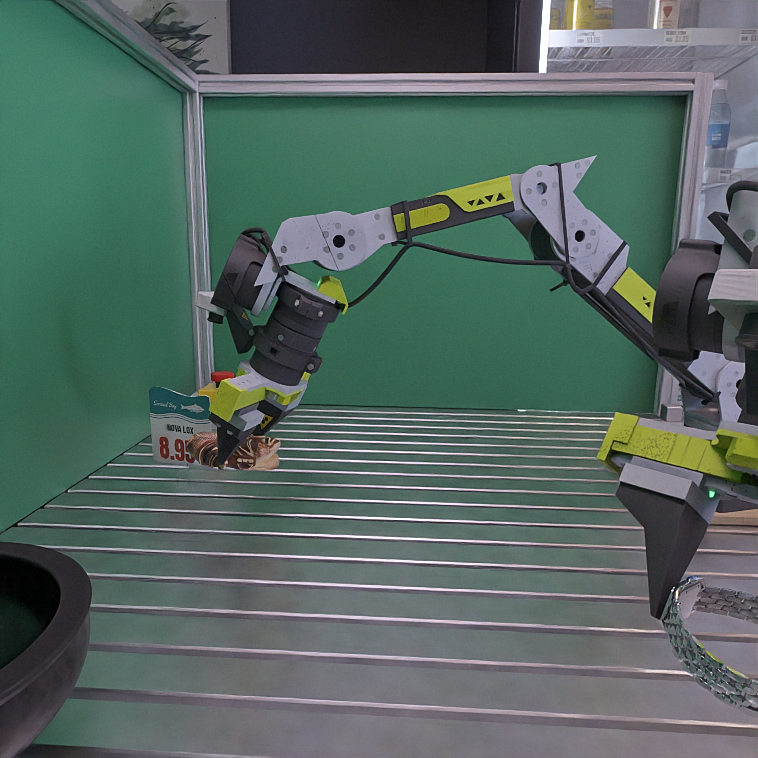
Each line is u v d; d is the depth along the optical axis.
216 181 1.130
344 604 0.505
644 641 0.460
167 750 0.353
